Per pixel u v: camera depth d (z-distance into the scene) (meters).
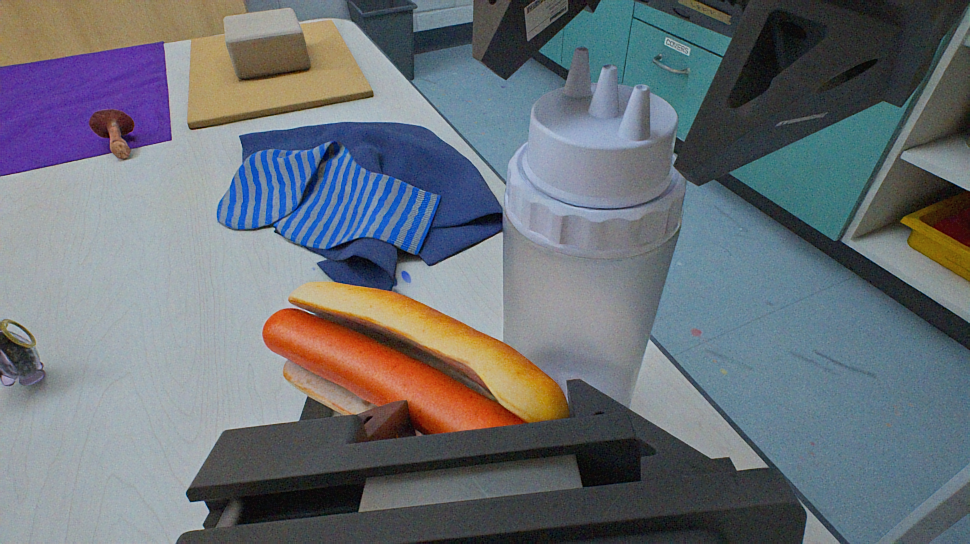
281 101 0.595
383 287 0.375
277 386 0.320
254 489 0.103
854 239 1.316
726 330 1.263
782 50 0.124
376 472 0.102
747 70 0.118
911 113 1.110
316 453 0.106
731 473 0.088
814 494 0.970
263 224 0.435
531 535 0.085
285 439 0.112
